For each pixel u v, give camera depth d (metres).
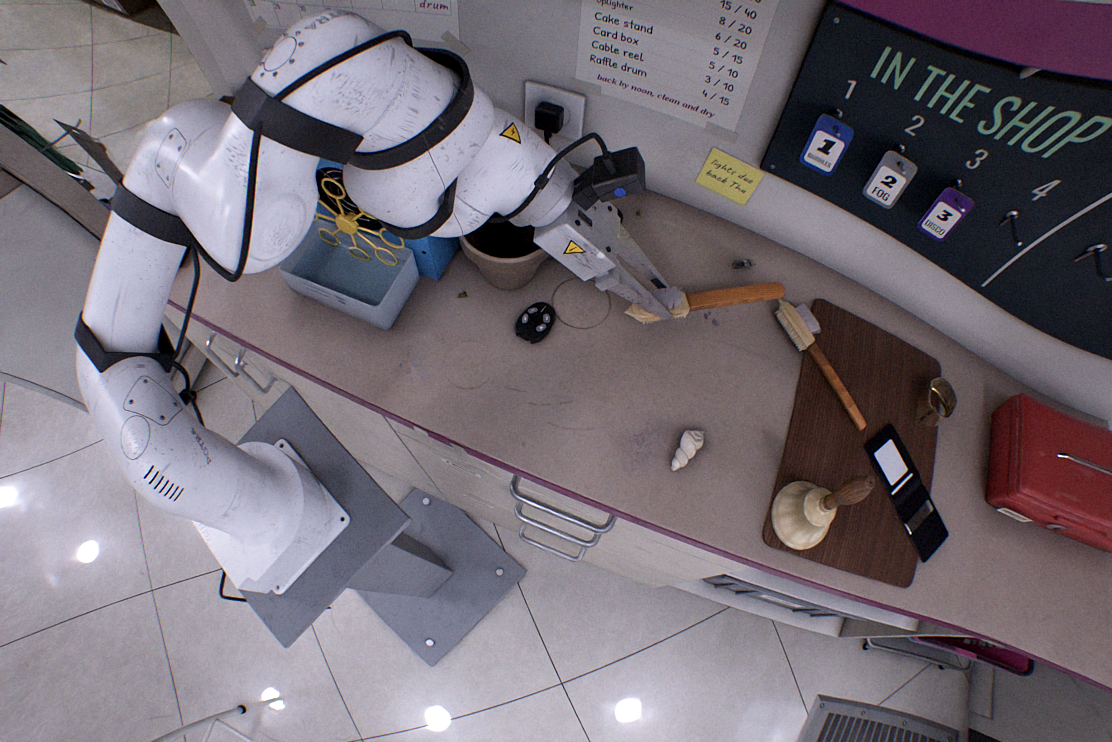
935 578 0.575
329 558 0.541
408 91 0.280
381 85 0.257
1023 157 0.413
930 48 0.374
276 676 1.269
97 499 1.403
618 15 0.515
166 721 1.173
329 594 0.526
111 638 1.245
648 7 0.490
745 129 0.598
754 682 1.327
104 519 1.381
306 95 0.226
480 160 0.428
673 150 0.684
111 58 2.302
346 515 0.554
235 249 0.254
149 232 0.290
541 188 0.456
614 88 0.625
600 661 1.352
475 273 0.708
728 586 1.219
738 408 0.655
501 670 1.334
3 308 0.851
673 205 0.764
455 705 1.288
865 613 0.943
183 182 0.247
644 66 0.574
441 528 1.455
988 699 1.214
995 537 0.595
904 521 0.597
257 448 0.504
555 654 1.356
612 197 0.473
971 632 0.549
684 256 0.731
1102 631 0.549
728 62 0.518
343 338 0.669
